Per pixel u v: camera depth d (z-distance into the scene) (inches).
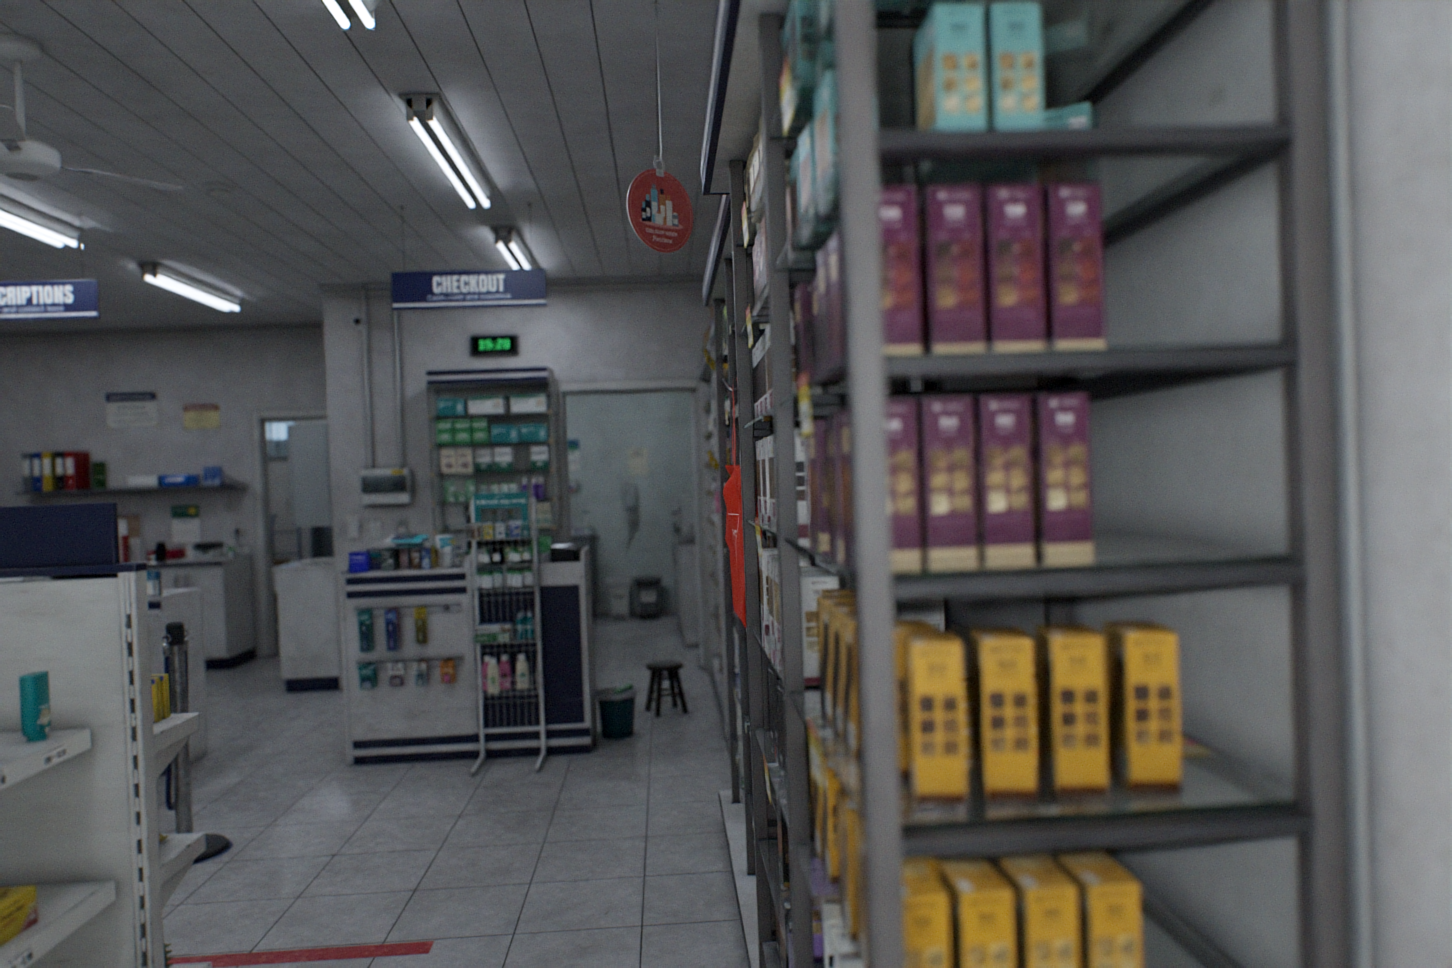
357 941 127.18
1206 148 37.71
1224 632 45.80
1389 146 35.06
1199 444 47.31
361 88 147.02
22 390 344.36
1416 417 34.30
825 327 49.46
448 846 159.58
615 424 421.86
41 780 70.72
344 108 154.47
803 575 63.91
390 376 287.89
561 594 210.60
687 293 292.61
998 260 39.47
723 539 158.76
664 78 147.57
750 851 130.46
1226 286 44.57
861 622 36.44
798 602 61.60
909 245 39.23
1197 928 49.22
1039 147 36.84
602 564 422.26
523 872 147.72
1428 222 33.43
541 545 278.63
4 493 344.43
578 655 210.96
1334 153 37.19
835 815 55.17
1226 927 46.60
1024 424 41.65
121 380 346.26
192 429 347.87
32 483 335.89
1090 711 39.91
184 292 271.18
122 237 225.53
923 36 42.46
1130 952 38.69
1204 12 45.47
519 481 288.42
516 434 277.95
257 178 187.07
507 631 201.16
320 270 266.77
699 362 293.07
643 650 335.89
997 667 39.80
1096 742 39.90
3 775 61.11
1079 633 40.60
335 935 129.13
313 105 152.79
